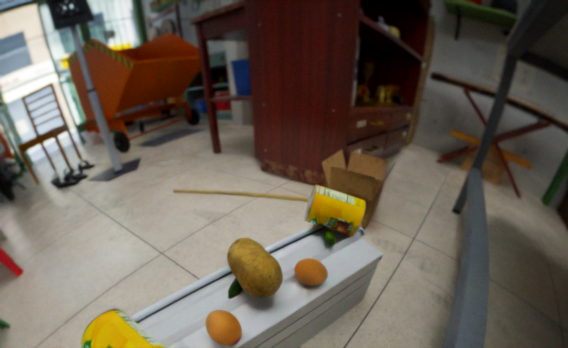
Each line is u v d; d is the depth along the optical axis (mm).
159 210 915
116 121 1623
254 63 701
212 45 1975
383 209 826
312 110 722
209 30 774
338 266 416
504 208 895
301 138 835
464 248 371
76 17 553
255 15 538
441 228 745
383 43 654
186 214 867
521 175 1086
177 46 1560
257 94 803
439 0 634
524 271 590
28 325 575
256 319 355
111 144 1212
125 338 249
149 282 640
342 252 437
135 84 1366
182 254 707
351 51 488
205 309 366
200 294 382
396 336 483
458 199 776
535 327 450
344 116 666
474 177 572
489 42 647
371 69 1024
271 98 782
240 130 1851
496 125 494
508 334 451
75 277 691
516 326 462
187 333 340
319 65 581
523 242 701
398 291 563
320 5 415
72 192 1284
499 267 606
